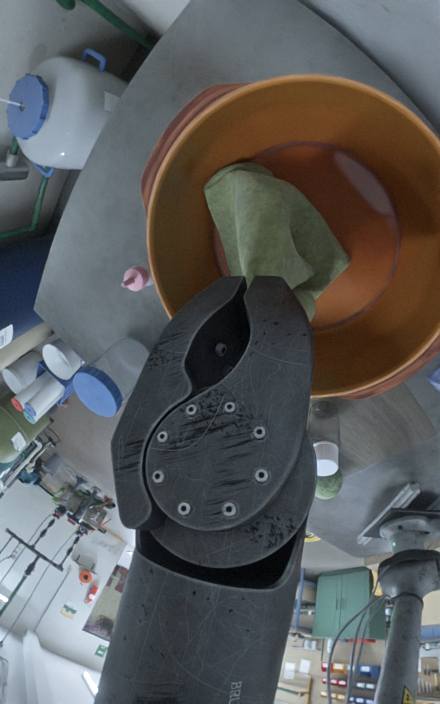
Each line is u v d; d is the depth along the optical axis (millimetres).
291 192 185
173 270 226
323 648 1963
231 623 51
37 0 317
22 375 1717
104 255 303
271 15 133
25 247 996
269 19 136
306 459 79
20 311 945
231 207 223
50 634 2581
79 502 3536
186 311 118
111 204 266
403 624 210
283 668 2200
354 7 108
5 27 323
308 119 160
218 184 201
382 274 227
